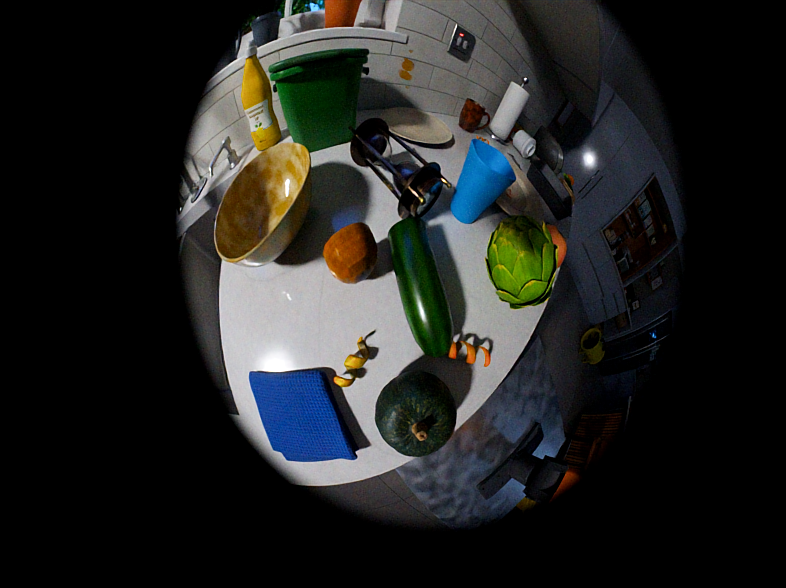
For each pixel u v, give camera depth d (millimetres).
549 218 373
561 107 785
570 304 1500
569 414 559
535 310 189
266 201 112
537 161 476
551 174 563
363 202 187
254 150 143
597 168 1152
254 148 144
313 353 84
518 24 222
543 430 117
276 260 104
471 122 424
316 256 131
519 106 424
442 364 122
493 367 131
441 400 72
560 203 363
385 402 66
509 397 170
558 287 1571
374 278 146
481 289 181
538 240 120
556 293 1498
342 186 187
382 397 70
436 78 359
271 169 111
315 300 110
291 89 94
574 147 1400
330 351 93
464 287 175
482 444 111
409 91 359
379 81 291
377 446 55
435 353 99
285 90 88
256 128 112
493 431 128
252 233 87
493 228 247
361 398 81
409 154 274
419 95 386
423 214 191
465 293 171
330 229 152
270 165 107
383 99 340
